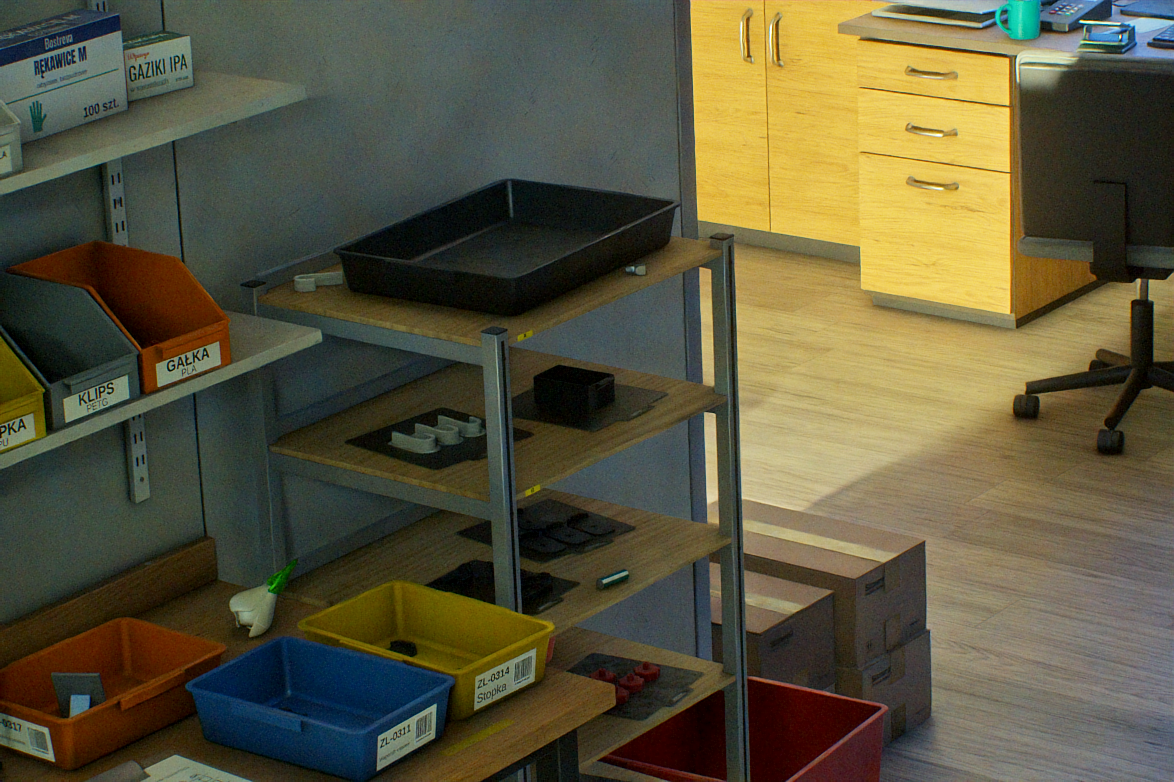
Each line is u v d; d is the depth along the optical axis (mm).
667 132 5476
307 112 4802
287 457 4731
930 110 8584
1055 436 7890
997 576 7099
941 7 8545
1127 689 6533
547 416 4808
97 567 4619
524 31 5151
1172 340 8518
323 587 4815
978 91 8483
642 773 5342
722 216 9431
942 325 8710
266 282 4708
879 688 6292
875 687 6281
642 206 4852
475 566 4838
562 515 5039
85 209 4495
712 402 4843
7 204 4385
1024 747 6306
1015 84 8444
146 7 4523
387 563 4892
